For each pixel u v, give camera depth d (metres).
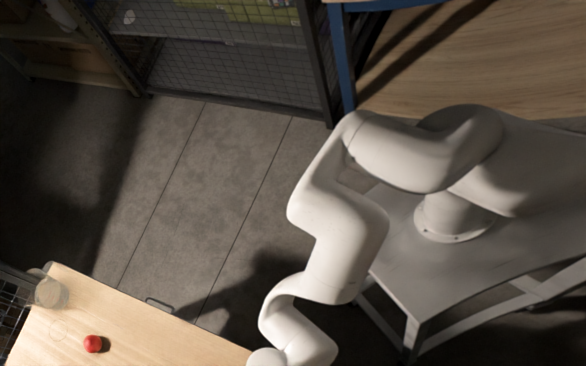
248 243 2.227
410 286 1.065
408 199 1.109
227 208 2.326
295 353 0.844
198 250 2.354
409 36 1.876
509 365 1.630
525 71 1.678
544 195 0.709
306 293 0.775
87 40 2.418
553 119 1.760
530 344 1.623
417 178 0.635
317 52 1.695
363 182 2.009
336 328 1.936
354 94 1.846
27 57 3.186
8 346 2.479
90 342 1.472
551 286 1.403
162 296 2.398
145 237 2.534
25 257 2.966
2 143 3.345
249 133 2.357
